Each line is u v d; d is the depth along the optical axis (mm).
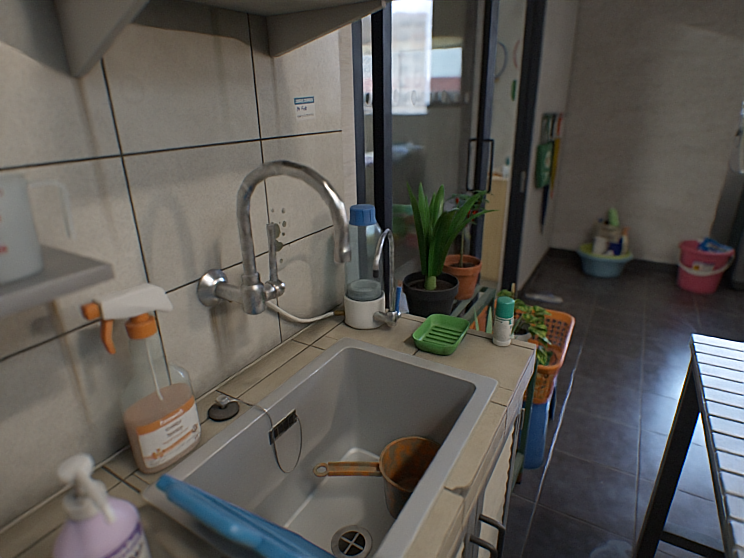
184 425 606
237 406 708
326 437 872
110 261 571
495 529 901
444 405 816
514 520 1469
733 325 2690
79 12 453
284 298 888
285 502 783
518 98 2588
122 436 627
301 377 793
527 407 1490
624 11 3107
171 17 585
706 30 2917
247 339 816
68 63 491
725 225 3722
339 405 898
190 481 592
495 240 3310
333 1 624
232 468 658
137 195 587
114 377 602
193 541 497
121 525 409
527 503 1531
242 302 674
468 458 607
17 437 510
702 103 3050
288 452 771
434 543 490
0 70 440
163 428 579
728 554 586
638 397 2061
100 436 599
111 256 571
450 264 1402
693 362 964
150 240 615
